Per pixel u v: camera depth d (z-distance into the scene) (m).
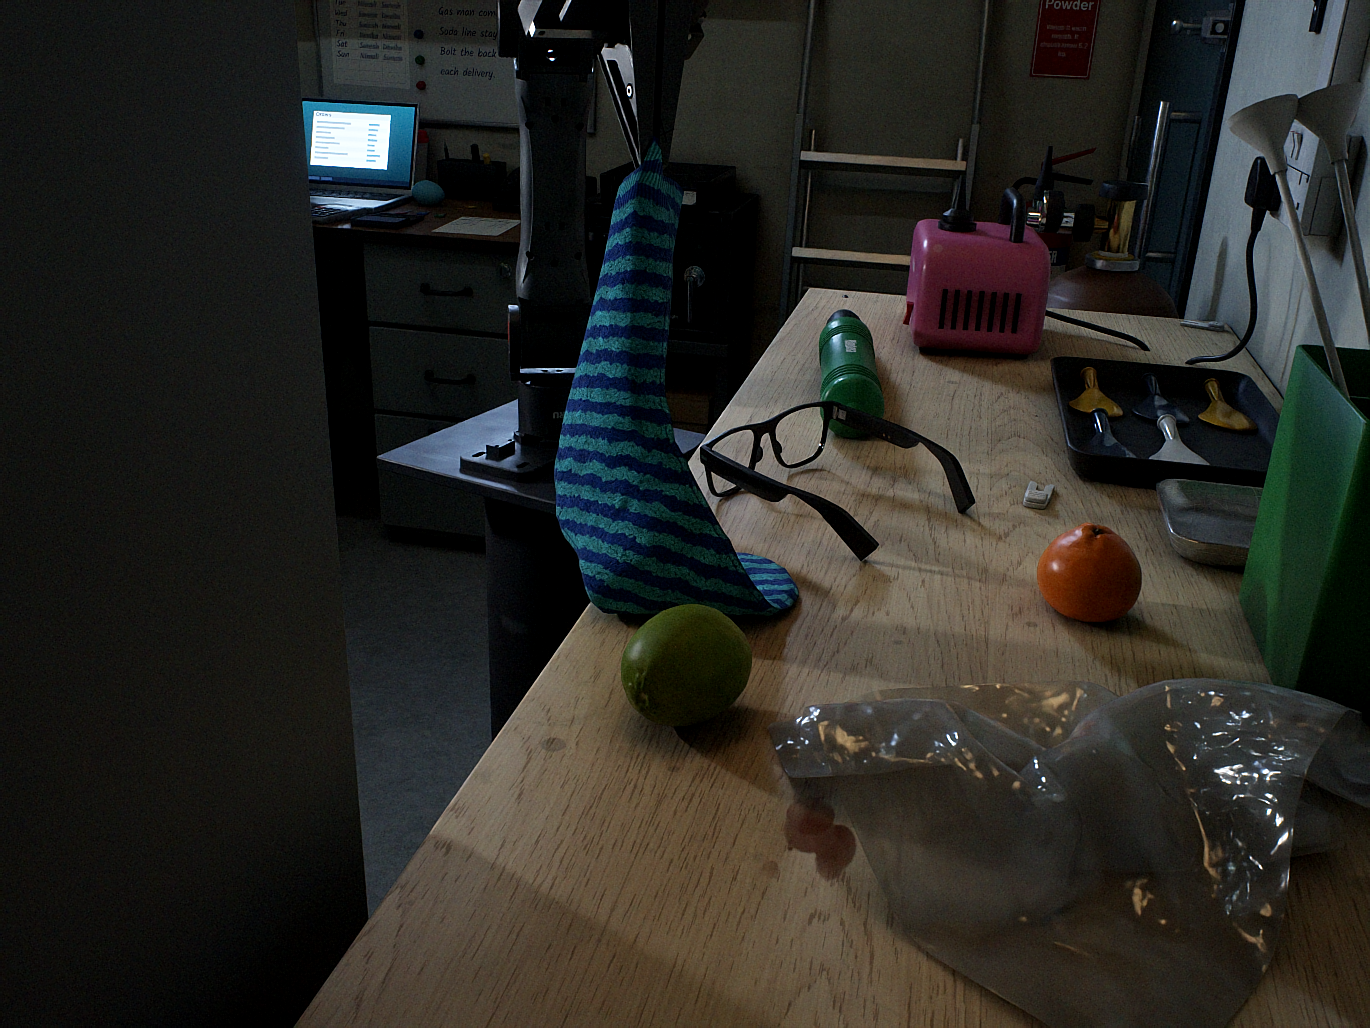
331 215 2.695
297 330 0.440
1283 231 1.246
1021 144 2.827
